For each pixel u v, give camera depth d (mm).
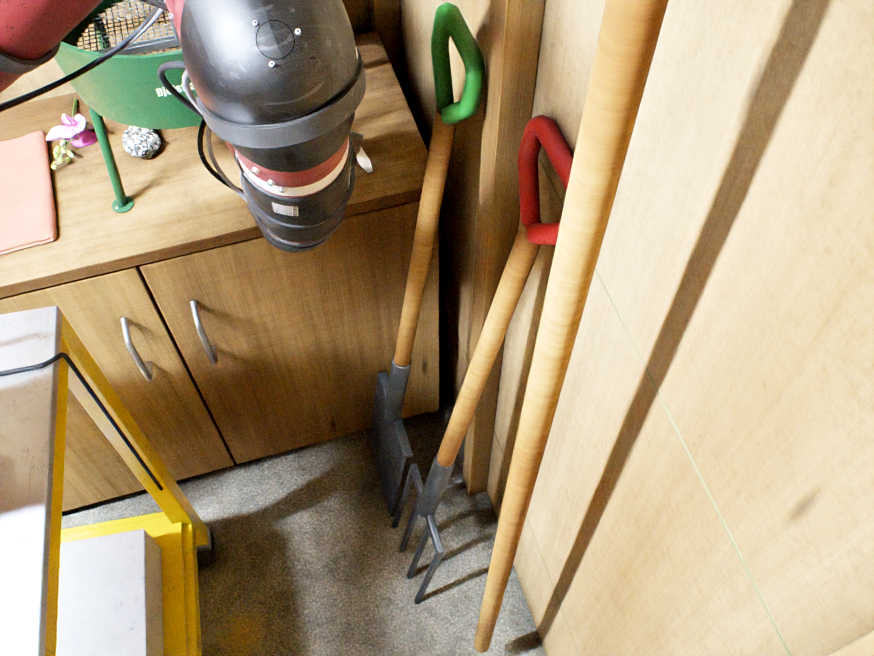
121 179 1213
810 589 569
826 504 524
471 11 997
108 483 1632
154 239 1153
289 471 1768
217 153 1241
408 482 1528
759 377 566
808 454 530
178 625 1383
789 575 592
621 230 730
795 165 469
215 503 1729
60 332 971
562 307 567
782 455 562
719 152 544
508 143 904
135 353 1252
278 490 1745
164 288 1216
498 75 829
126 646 1267
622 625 1028
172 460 1633
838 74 416
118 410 1152
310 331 1415
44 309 973
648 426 784
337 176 666
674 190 617
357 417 1715
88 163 1231
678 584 809
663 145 616
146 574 1336
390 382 1438
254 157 559
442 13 900
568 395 1008
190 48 502
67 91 1359
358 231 1242
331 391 1598
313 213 714
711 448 665
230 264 1217
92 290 1173
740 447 617
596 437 944
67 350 990
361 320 1434
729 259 566
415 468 1482
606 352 844
